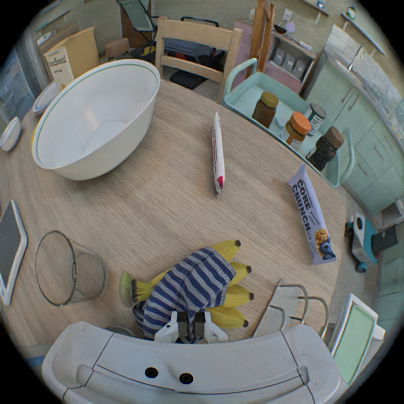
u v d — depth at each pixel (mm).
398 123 478
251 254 237
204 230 245
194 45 1116
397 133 527
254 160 309
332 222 274
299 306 205
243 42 1097
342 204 297
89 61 252
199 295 132
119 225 232
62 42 204
